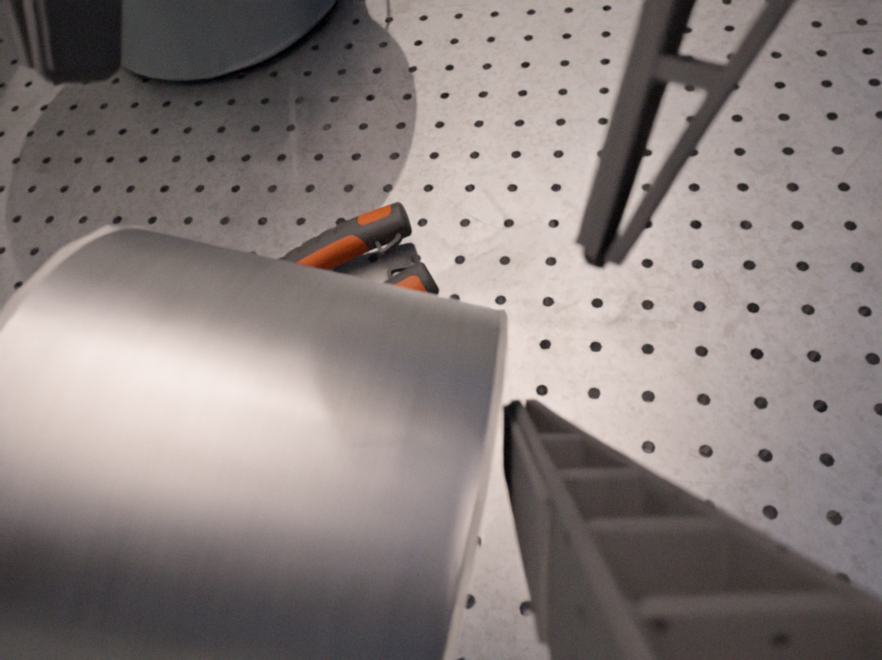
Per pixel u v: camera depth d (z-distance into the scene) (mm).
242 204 415
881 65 385
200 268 90
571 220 371
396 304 93
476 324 93
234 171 429
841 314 321
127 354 77
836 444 294
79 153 461
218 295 86
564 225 370
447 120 420
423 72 443
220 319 82
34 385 74
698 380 317
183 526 71
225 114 455
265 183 420
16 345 76
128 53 450
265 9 432
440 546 72
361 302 91
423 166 406
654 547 55
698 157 376
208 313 83
